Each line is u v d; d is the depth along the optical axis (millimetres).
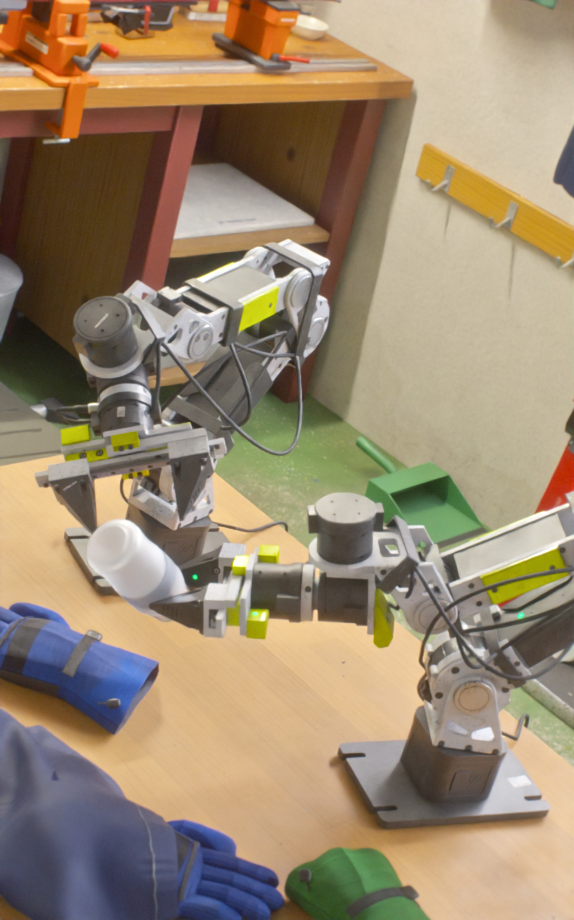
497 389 4055
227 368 2159
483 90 3952
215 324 2014
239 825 1830
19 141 4152
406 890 1723
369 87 3981
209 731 1954
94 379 1972
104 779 1814
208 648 2091
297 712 2024
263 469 4117
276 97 3807
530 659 1848
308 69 3911
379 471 4247
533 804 1956
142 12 3550
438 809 1908
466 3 3950
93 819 1681
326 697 2062
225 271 2090
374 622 1828
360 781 1918
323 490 4099
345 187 4174
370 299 4309
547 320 3918
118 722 1890
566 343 3889
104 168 3966
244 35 3844
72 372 4310
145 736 1920
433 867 1846
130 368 1912
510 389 4027
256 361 2155
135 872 1667
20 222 4238
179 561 2186
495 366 4049
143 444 1890
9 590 2096
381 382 4325
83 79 3447
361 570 1784
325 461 4225
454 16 3981
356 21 4204
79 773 1776
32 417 3752
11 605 2040
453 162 4019
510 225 3922
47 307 4208
